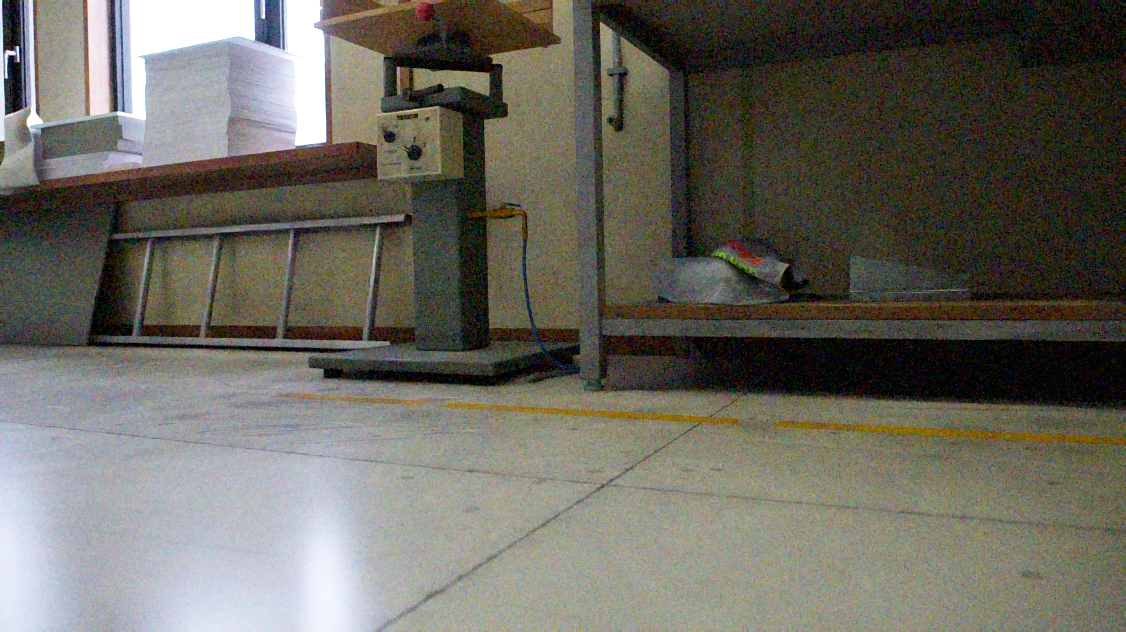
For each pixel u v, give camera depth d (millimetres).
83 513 757
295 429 1178
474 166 1866
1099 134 1688
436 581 575
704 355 2044
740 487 810
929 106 1829
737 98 2016
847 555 607
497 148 2315
